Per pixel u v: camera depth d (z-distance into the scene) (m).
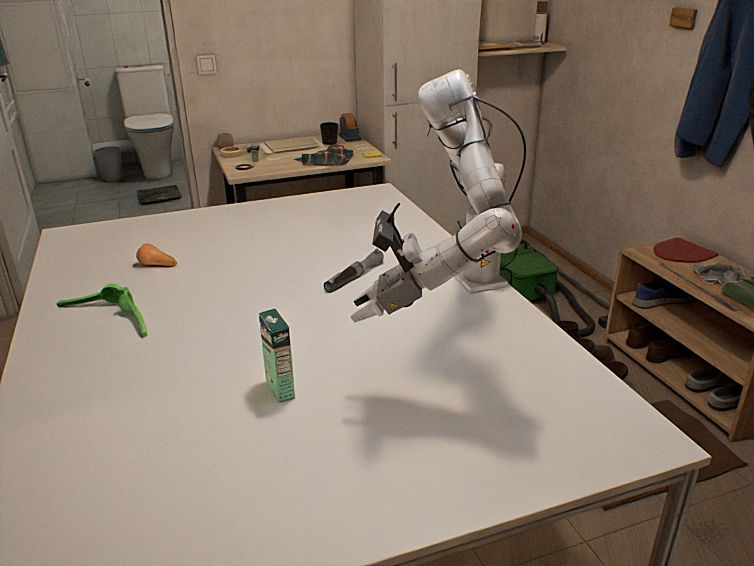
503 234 1.161
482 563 1.911
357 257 2.000
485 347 1.540
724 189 2.618
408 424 1.296
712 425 2.434
